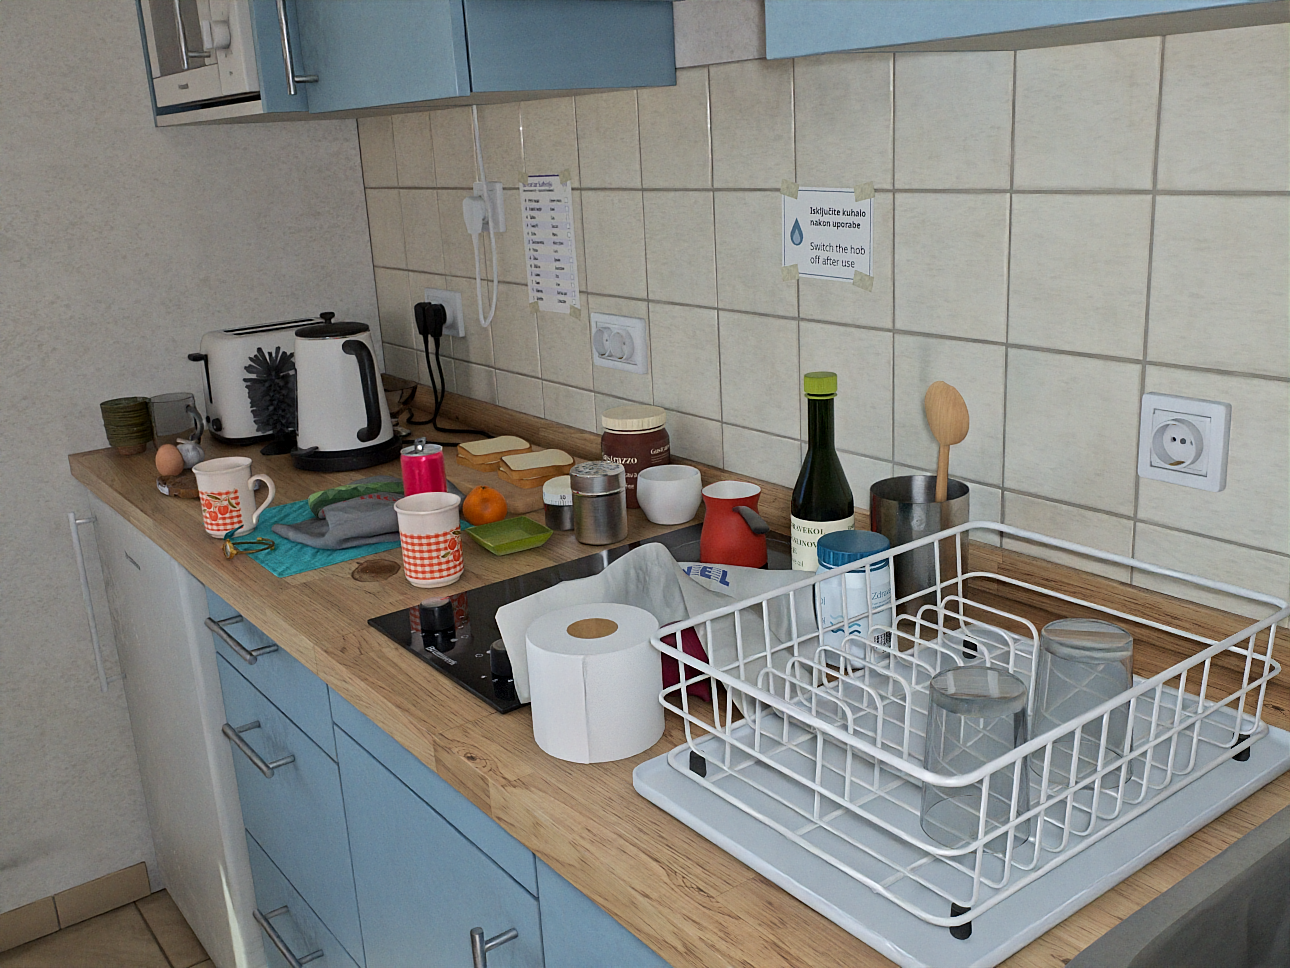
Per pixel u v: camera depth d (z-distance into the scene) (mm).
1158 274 1093
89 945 2265
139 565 1933
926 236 1296
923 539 1099
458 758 1027
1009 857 754
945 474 1178
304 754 1520
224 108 1846
